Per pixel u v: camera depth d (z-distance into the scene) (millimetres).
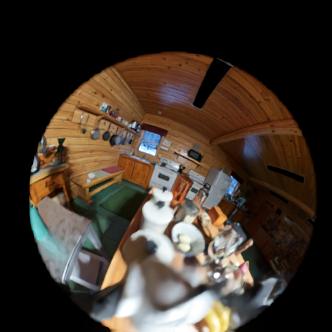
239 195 3439
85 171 990
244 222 3859
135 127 1707
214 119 1172
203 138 2374
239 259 365
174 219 514
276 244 1271
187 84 464
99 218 972
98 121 635
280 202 1808
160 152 2649
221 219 626
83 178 885
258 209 3177
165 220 245
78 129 397
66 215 163
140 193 2228
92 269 303
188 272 66
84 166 915
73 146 479
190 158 2456
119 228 1062
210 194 2638
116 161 2008
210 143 2348
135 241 141
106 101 468
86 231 211
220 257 271
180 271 55
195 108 1077
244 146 1404
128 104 971
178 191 722
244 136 938
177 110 1379
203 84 360
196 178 3047
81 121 349
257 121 471
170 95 841
